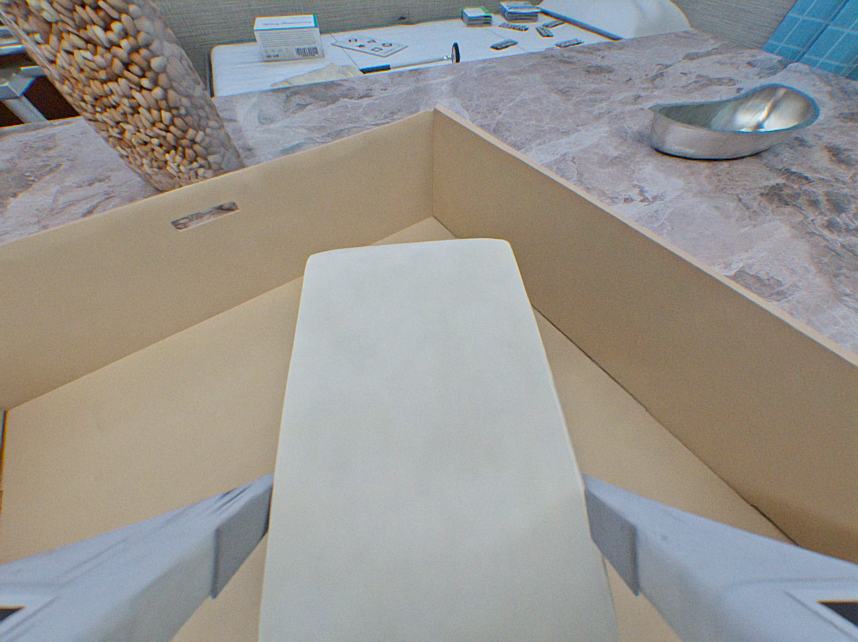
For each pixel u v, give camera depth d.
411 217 0.234
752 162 0.310
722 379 0.119
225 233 0.162
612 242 0.130
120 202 0.266
